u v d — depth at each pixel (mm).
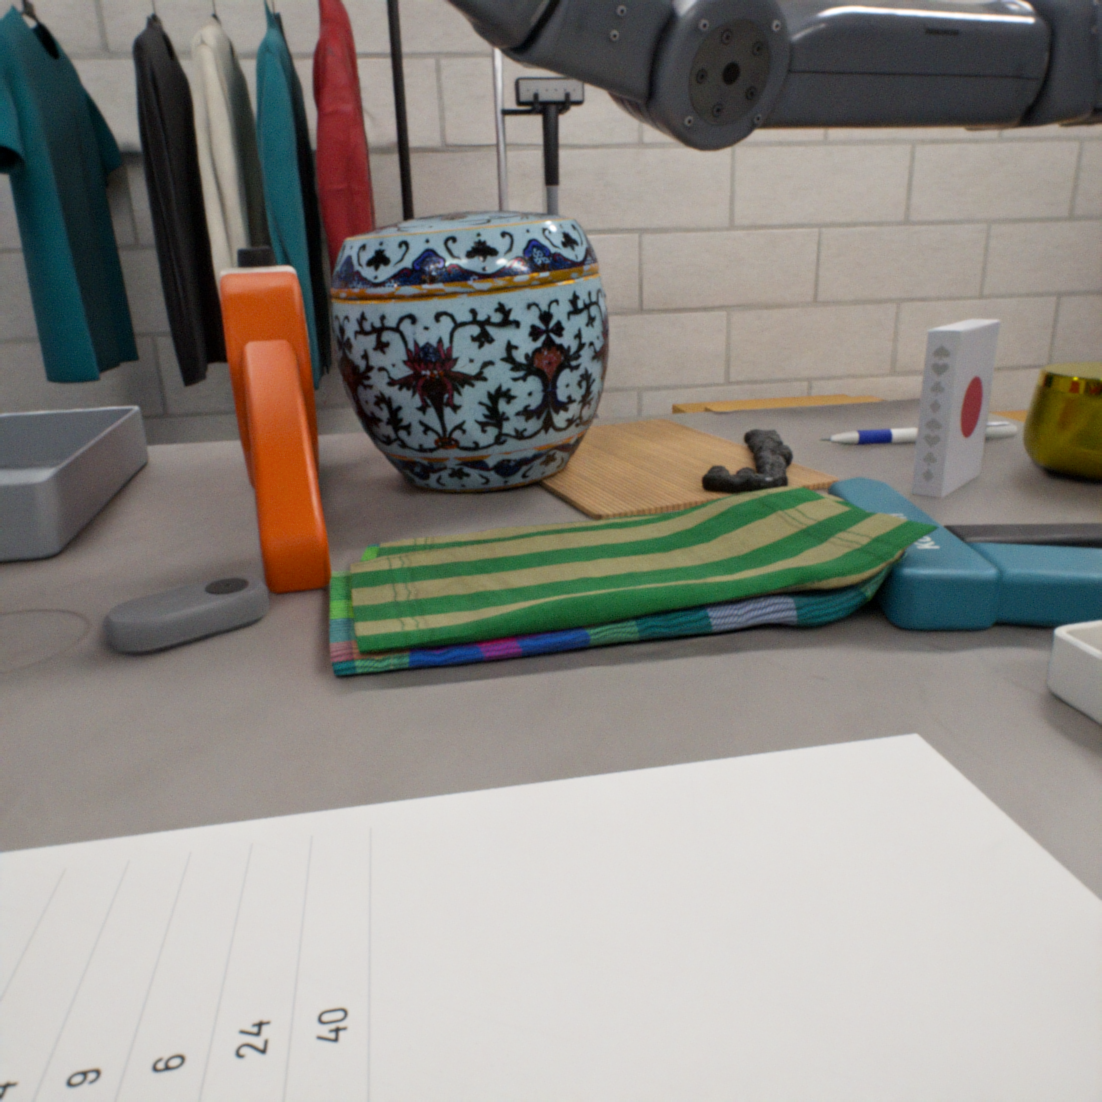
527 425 505
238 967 189
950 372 481
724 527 406
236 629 359
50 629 364
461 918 201
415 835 229
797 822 230
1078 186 2573
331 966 188
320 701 300
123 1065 167
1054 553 348
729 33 632
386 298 482
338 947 193
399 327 478
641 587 352
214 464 633
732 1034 169
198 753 272
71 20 2059
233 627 355
